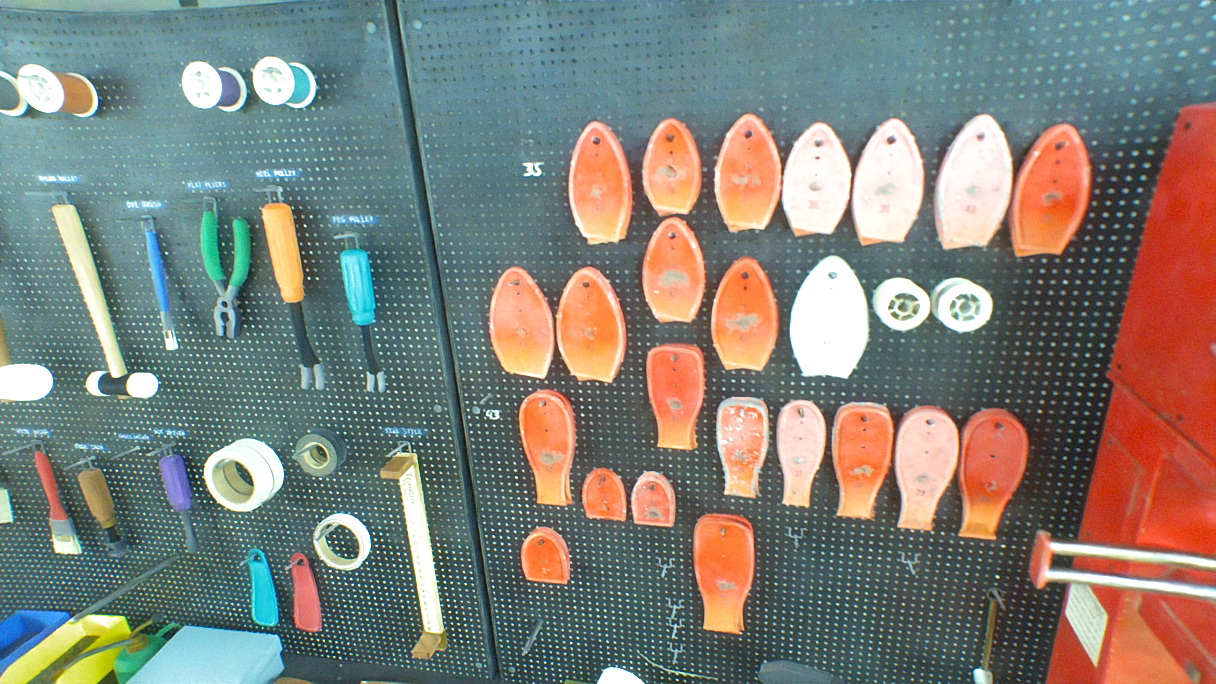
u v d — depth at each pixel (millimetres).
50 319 1152
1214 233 633
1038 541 679
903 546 985
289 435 1143
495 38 836
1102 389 846
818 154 792
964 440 883
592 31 811
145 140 988
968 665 1038
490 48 842
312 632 1316
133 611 1401
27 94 938
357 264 958
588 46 818
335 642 1313
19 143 1032
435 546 1170
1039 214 768
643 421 996
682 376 933
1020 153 768
